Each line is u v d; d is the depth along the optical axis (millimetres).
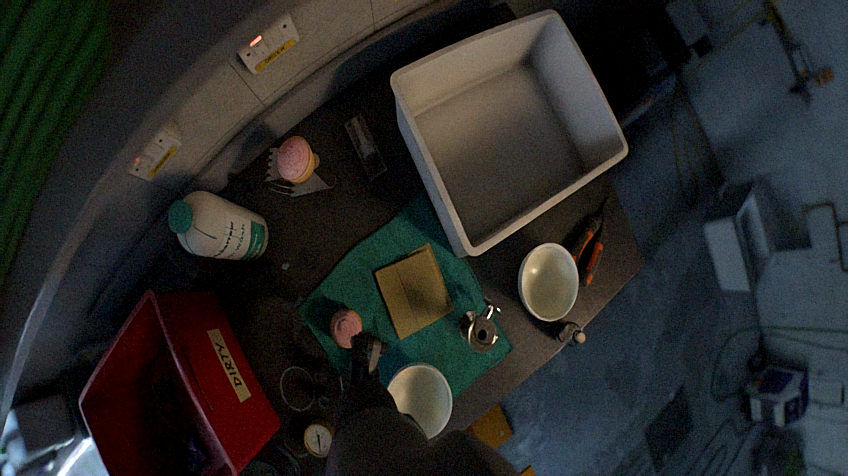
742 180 1512
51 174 75
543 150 615
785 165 1105
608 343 1545
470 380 583
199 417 527
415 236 590
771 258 1431
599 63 1030
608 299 616
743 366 1646
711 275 1640
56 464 397
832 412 913
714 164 1694
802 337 1230
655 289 1588
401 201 592
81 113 79
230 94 408
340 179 585
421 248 587
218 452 527
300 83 508
